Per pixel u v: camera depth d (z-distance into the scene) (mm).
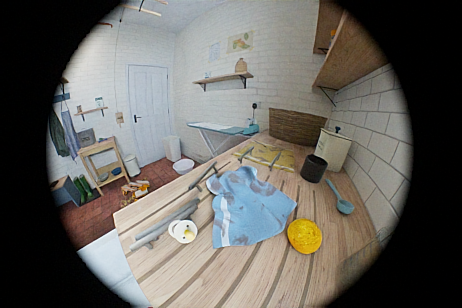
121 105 1188
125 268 121
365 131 234
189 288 72
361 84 233
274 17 569
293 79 787
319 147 412
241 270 105
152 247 118
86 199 705
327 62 263
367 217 124
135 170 1473
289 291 63
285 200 218
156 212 190
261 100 1051
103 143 880
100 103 836
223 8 739
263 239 153
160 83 1649
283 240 148
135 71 1163
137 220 158
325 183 291
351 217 148
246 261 119
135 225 146
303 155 510
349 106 371
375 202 121
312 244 110
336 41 132
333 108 630
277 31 641
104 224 586
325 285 50
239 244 148
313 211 199
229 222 179
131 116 1398
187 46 1322
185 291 67
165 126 2060
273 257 121
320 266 83
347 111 398
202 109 1591
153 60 1326
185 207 184
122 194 1072
